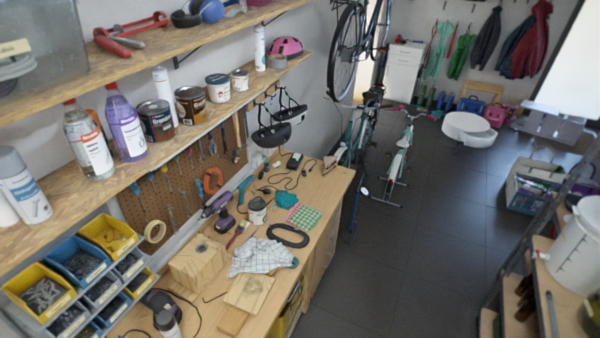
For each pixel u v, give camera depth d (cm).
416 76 490.7
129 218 129.0
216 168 168.7
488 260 278.4
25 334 103.8
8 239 77.3
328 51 291.2
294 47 180.8
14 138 87.1
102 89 105.9
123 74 80.0
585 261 144.7
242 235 180.1
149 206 137.3
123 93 113.4
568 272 152.8
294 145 280.1
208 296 150.4
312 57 261.1
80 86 71.3
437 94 524.1
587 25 415.8
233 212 194.4
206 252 151.9
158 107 108.5
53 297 96.2
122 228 116.8
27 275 98.3
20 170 73.7
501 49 453.3
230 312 140.4
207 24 116.3
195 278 143.2
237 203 200.7
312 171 227.8
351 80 265.8
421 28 483.5
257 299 143.9
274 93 218.2
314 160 238.5
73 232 109.6
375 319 235.2
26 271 97.7
